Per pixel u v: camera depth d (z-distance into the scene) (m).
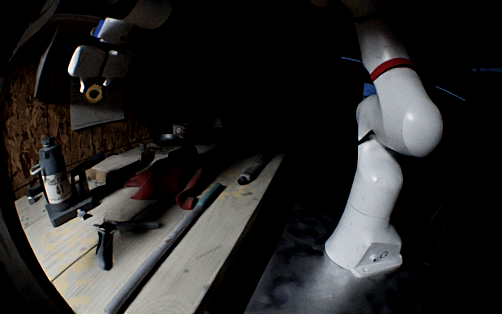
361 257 0.352
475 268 0.852
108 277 0.201
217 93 1.363
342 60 4.140
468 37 0.764
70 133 0.474
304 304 0.292
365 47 0.270
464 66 1.517
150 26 0.309
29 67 0.198
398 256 0.393
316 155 4.439
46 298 0.248
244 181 0.555
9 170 0.211
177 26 0.753
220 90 1.609
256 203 0.475
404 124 0.223
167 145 0.883
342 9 1.731
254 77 2.426
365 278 0.344
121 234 0.297
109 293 0.176
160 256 0.262
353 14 0.262
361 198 0.352
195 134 0.893
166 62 0.744
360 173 0.357
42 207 0.277
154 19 0.290
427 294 0.882
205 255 0.295
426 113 0.199
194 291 0.224
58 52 0.302
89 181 0.458
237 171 0.662
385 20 0.212
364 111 0.355
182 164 0.478
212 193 0.467
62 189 0.269
